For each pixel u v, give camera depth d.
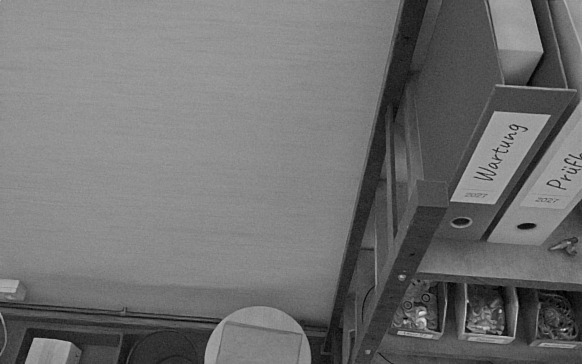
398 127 1.142
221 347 1.724
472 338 1.080
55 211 1.570
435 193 0.644
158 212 1.531
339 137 1.197
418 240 0.705
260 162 1.296
